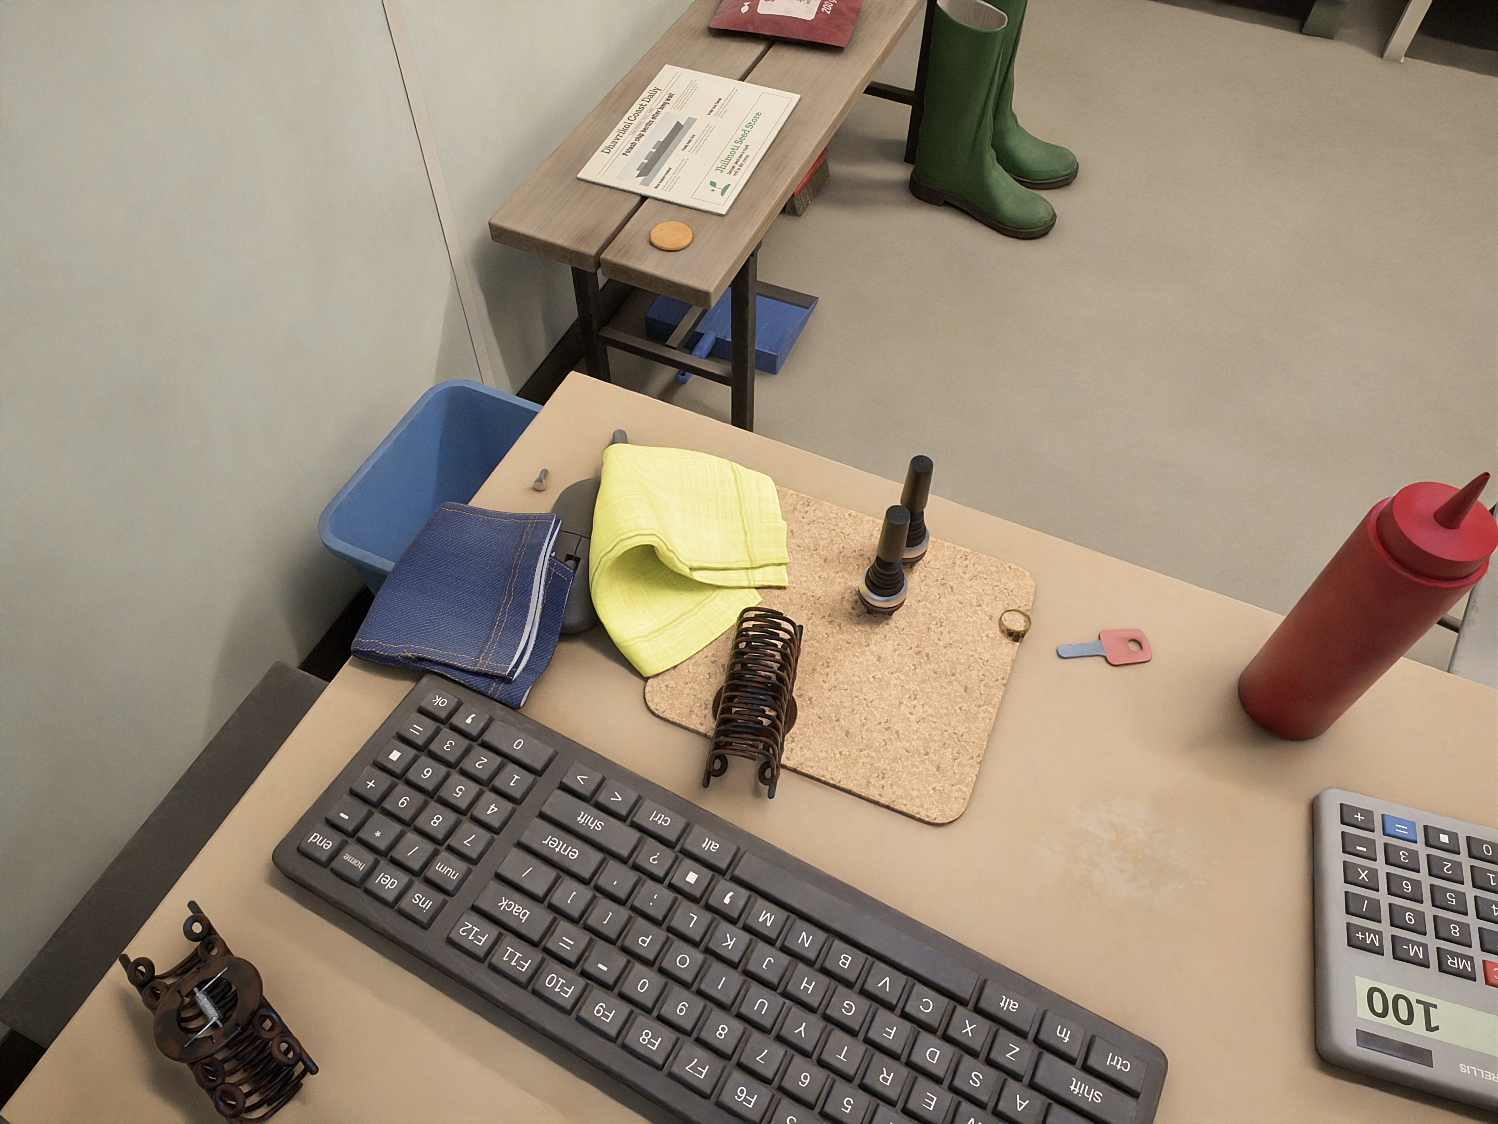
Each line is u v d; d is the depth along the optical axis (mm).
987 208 2053
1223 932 560
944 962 531
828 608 669
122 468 1030
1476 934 545
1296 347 1887
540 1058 522
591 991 517
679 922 538
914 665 646
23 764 1044
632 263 1331
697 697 632
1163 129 2262
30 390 912
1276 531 1653
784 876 555
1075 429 1770
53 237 883
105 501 1025
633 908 545
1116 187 2146
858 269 1995
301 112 1083
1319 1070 522
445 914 543
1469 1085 501
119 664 1115
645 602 659
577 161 1451
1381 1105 514
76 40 843
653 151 1457
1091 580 687
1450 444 1759
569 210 1390
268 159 1064
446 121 1300
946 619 665
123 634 1105
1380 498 1693
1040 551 700
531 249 1381
